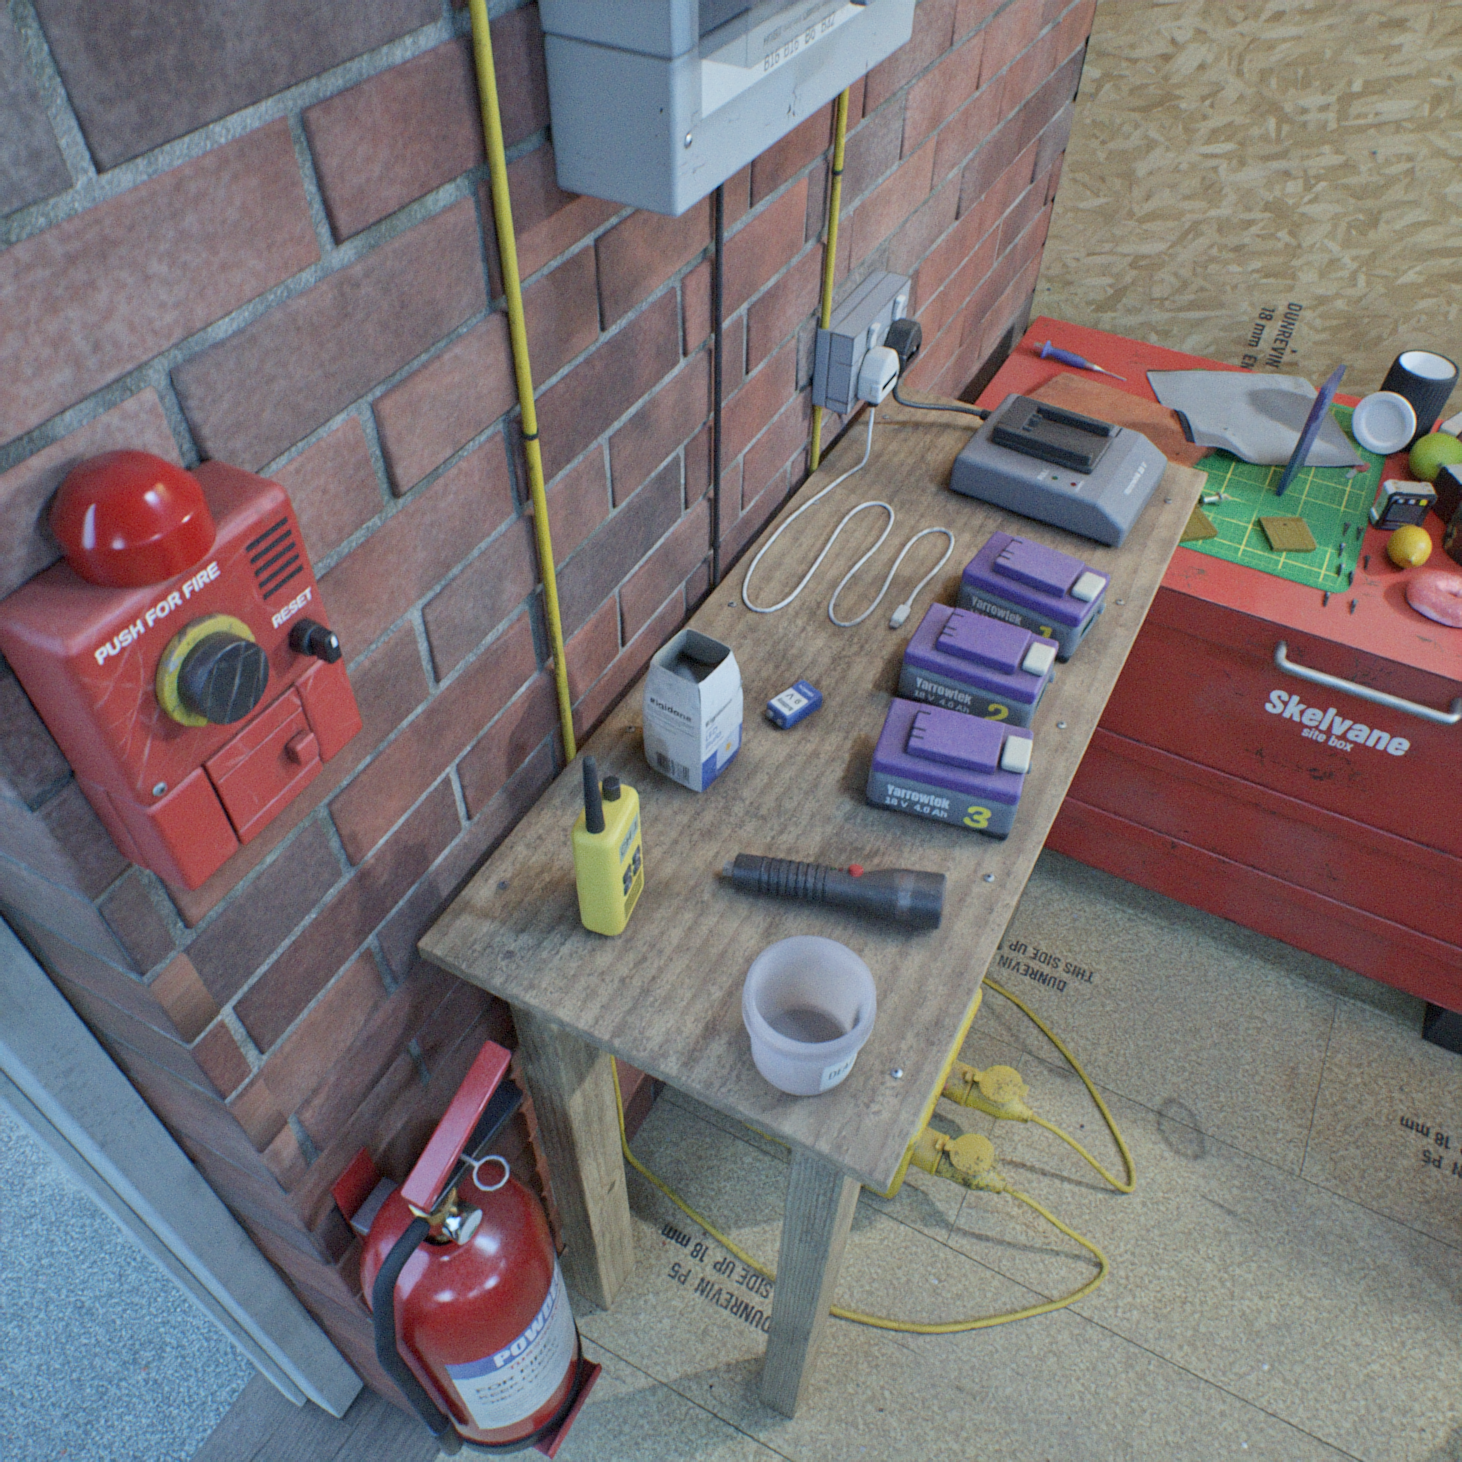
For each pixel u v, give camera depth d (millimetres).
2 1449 1395
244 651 521
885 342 1252
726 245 944
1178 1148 1668
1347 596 1463
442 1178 832
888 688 1071
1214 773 1635
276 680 577
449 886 915
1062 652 1089
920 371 1559
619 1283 1505
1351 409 1746
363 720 737
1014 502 1233
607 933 882
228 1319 1197
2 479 469
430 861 877
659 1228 1579
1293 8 1577
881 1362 1474
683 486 1044
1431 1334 1509
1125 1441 1421
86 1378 1447
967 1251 1567
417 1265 882
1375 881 1633
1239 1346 1495
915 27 1123
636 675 1089
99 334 482
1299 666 1411
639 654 1078
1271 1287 1544
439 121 608
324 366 597
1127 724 1659
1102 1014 1809
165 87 469
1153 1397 1454
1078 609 1061
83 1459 1390
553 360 778
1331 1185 1637
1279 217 1748
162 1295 1513
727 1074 815
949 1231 1584
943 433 1349
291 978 771
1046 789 994
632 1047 827
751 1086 809
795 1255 1047
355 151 565
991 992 1831
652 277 856
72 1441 1402
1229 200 1764
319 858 750
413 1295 875
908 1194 1617
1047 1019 1801
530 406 757
